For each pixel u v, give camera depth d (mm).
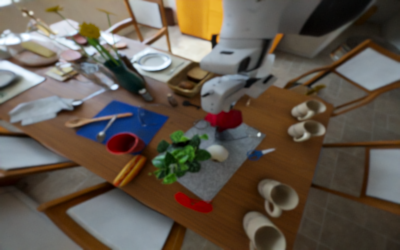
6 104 575
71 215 327
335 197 1063
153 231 385
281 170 466
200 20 1808
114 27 1044
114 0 1767
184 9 1761
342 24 160
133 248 315
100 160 468
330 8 143
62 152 479
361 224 979
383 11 2400
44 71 681
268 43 156
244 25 144
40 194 1025
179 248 346
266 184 386
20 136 576
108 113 561
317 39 1705
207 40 2120
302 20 166
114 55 585
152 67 699
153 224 413
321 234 945
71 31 870
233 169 460
